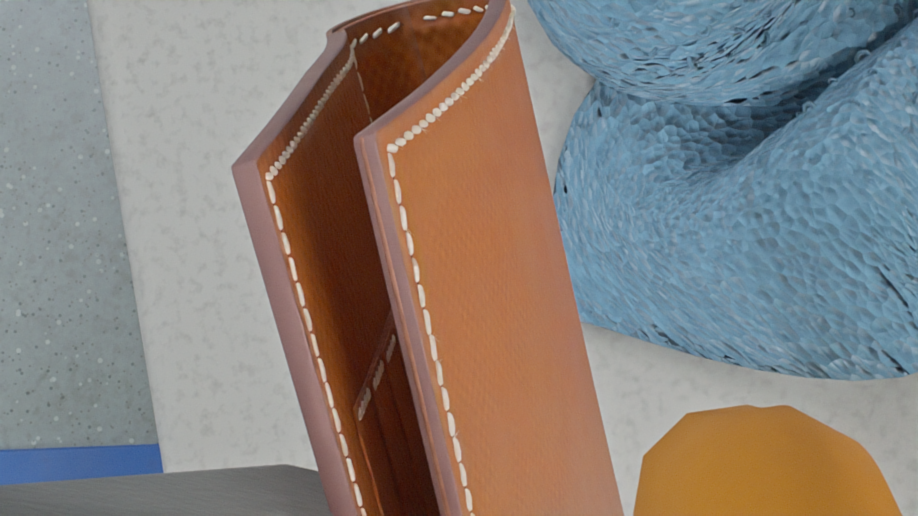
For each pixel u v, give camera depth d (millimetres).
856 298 433
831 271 432
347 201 285
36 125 1427
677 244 447
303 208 258
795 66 456
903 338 436
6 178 1423
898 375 440
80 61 1432
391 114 247
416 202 247
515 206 282
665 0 439
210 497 243
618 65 452
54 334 1406
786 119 466
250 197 243
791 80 457
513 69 299
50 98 1430
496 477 258
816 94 459
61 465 1380
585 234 465
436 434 246
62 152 1424
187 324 477
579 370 307
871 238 427
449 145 259
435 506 287
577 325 318
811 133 435
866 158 430
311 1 486
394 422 276
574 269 467
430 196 251
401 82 331
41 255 1414
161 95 485
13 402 1401
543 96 479
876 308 433
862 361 441
